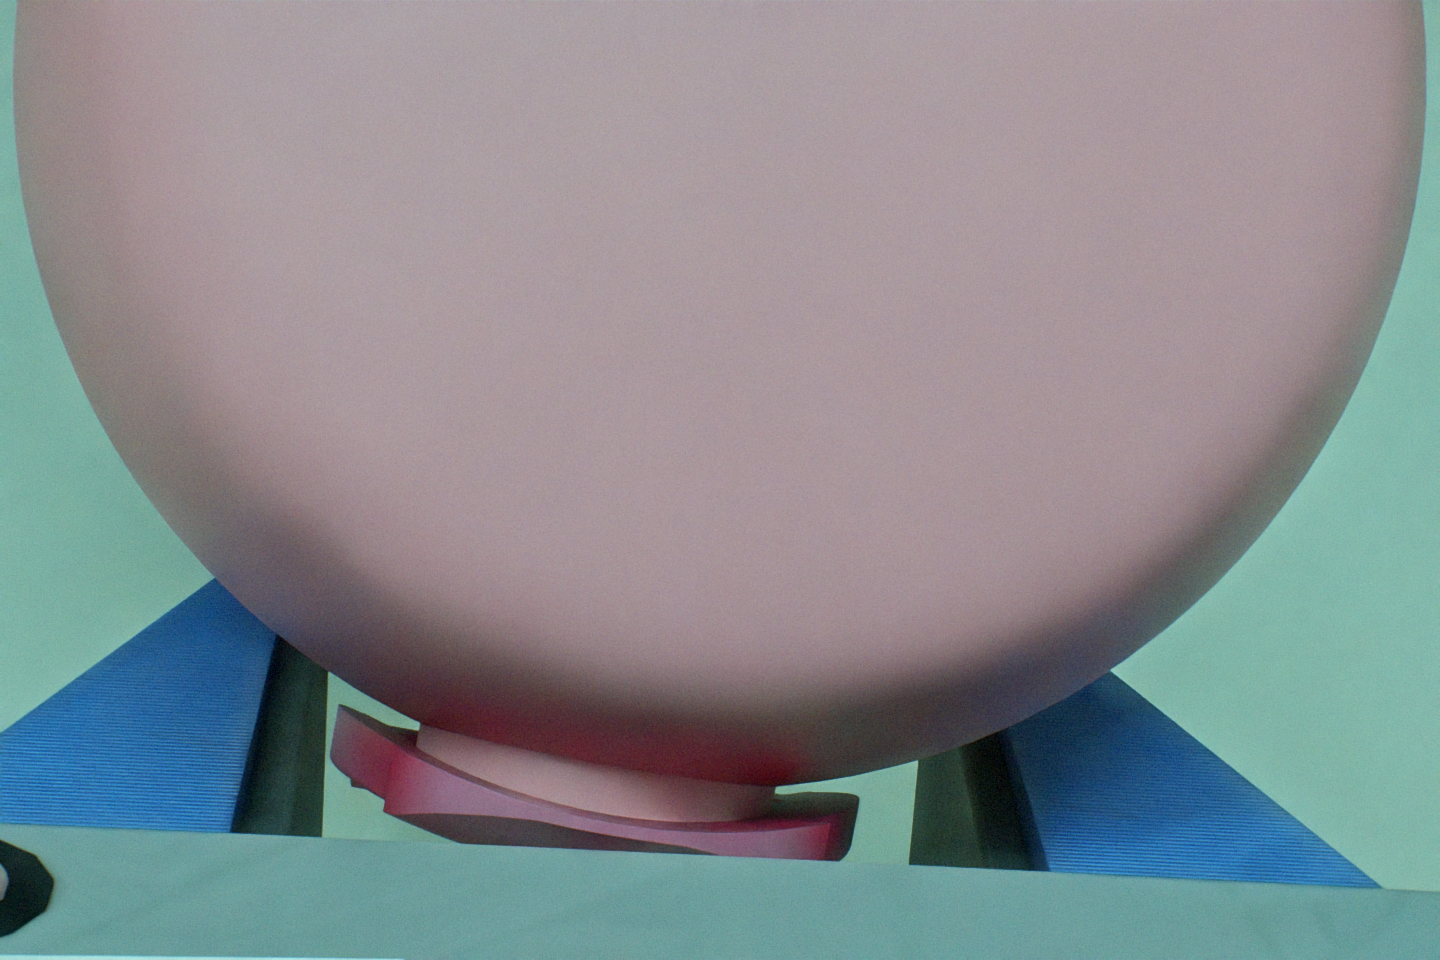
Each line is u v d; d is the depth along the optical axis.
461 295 0.131
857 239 0.132
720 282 0.131
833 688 0.135
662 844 0.138
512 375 0.131
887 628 0.134
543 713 0.137
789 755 0.140
